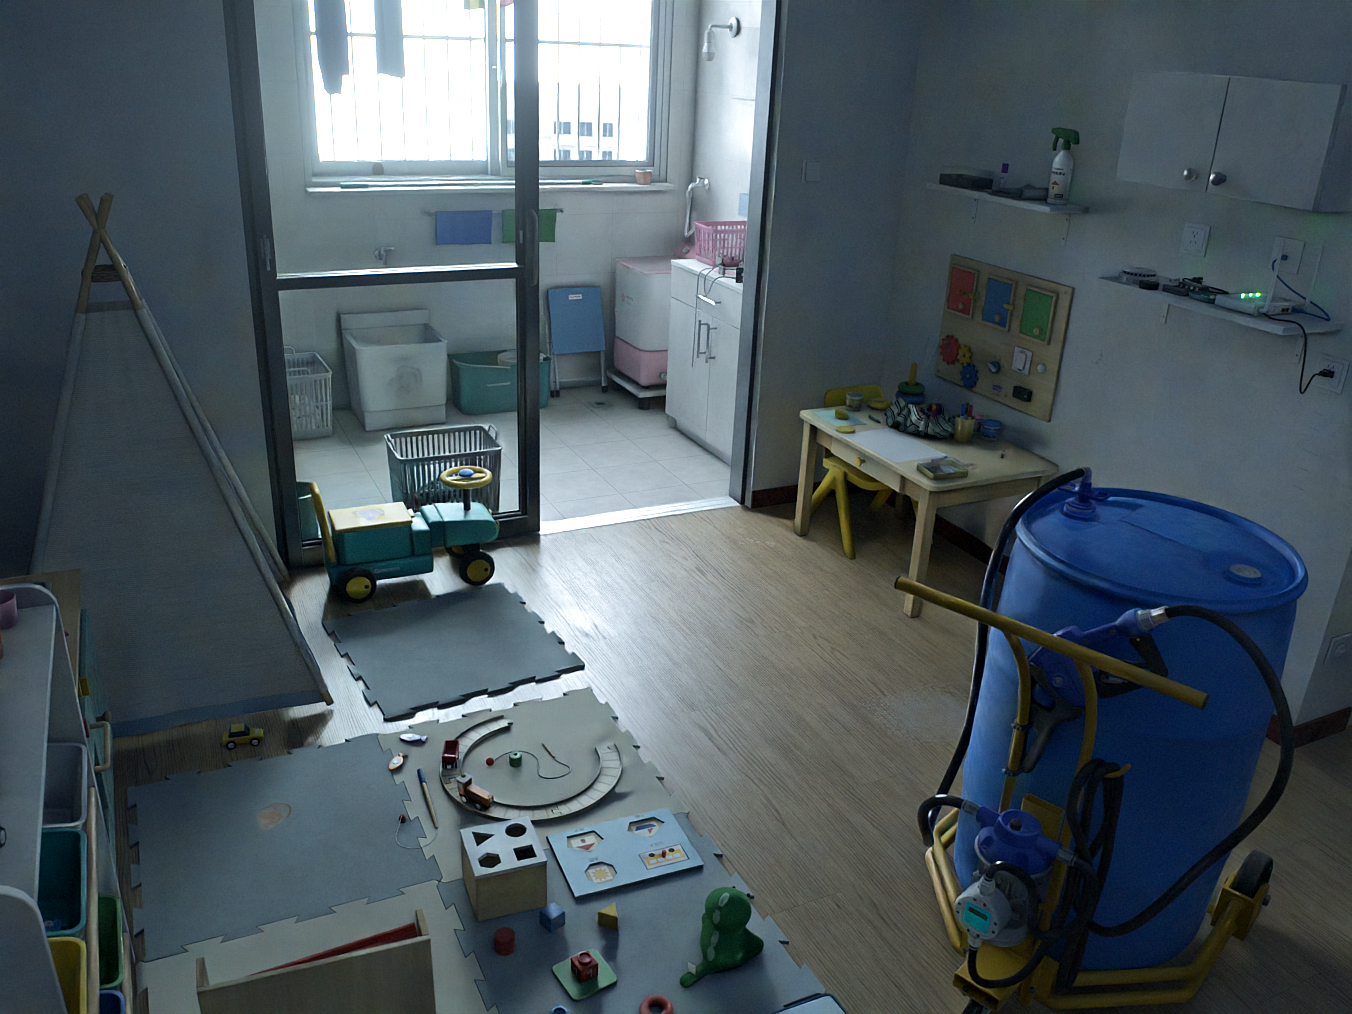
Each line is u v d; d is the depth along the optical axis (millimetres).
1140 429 3274
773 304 4065
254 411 3382
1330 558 2772
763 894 2365
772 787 2715
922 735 2952
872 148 3998
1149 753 1849
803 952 2214
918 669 3273
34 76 2800
